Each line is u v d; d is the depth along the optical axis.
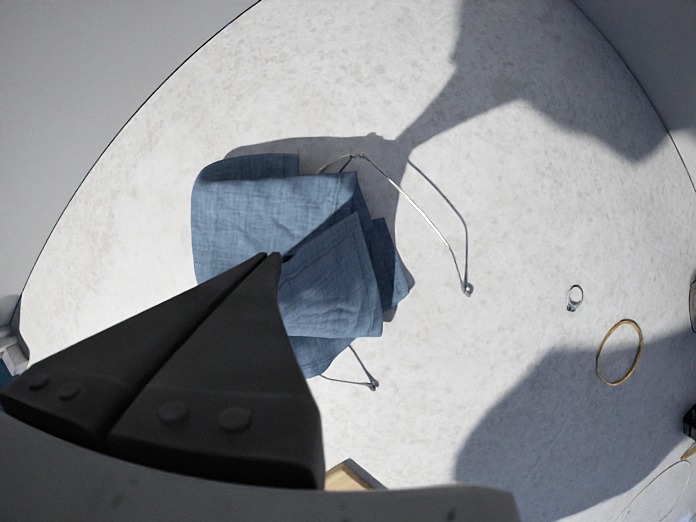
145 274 0.258
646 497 0.284
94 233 0.255
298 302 0.167
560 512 0.282
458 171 0.245
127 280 0.259
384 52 0.235
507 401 0.264
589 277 0.251
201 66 0.238
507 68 0.234
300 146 0.245
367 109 0.241
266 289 0.092
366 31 0.233
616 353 0.259
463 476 0.273
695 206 0.240
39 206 0.214
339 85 0.239
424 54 0.235
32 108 0.138
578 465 0.273
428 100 0.239
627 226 0.245
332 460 0.273
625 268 0.250
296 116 0.243
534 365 0.260
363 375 0.263
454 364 0.261
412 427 0.268
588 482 0.277
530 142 0.241
